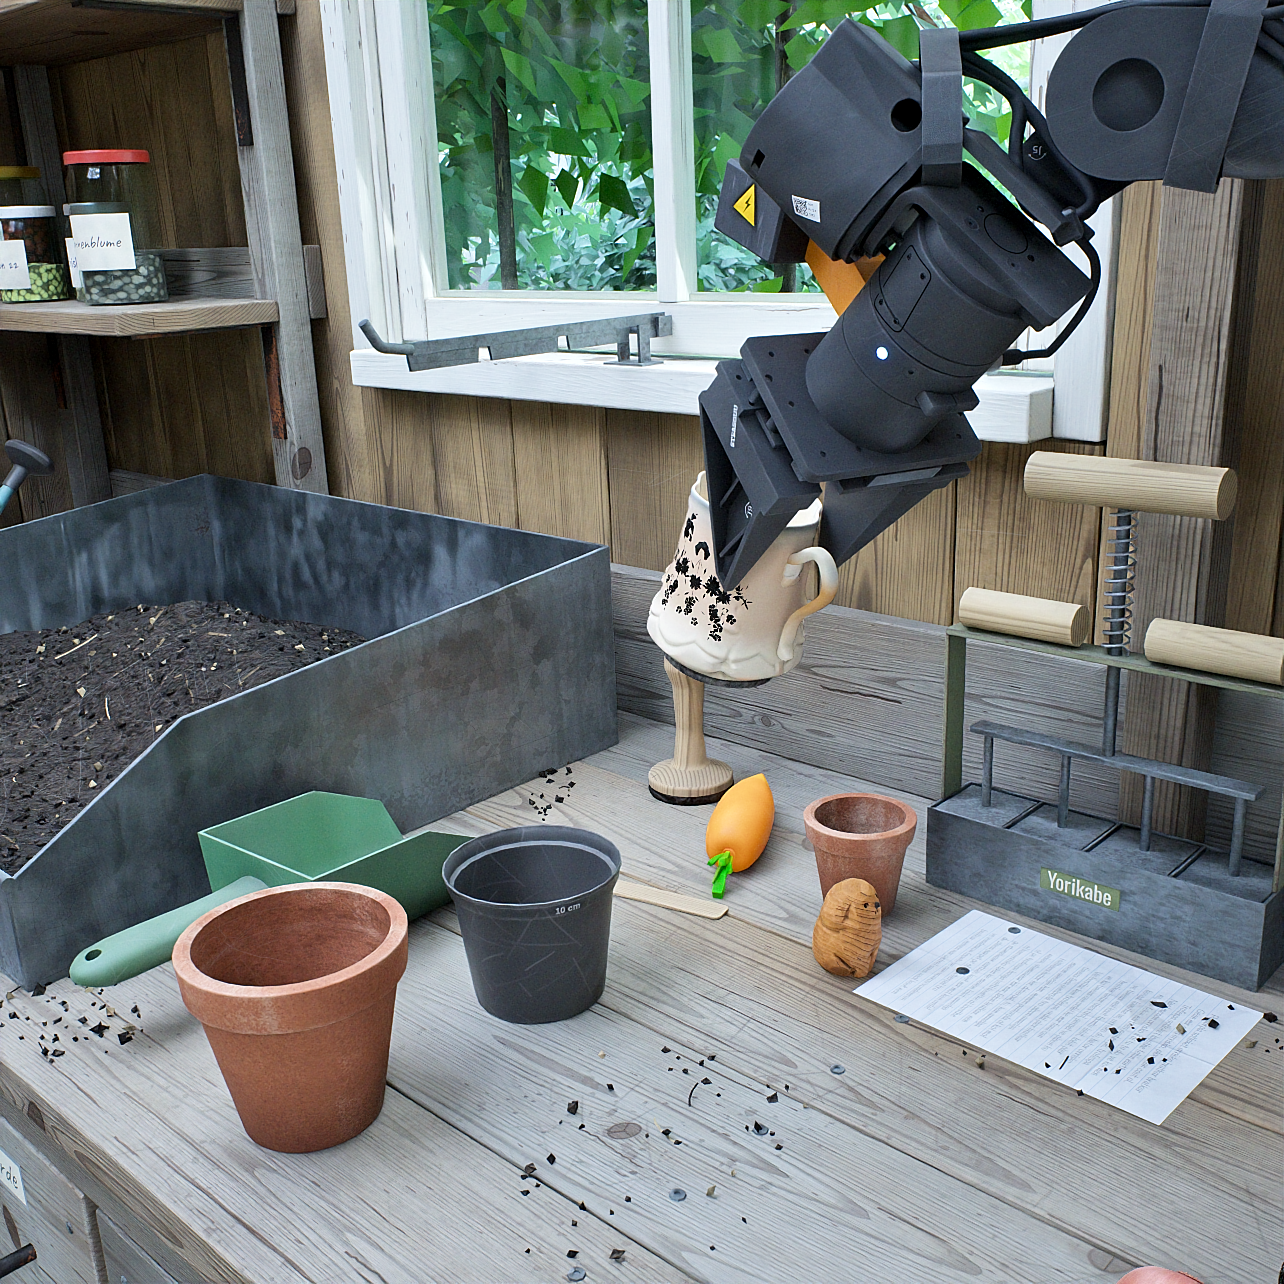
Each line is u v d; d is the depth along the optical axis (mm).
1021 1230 588
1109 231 840
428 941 844
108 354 1756
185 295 1538
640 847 959
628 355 1132
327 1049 629
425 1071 715
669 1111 675
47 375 1767
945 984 775
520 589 1035
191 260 1526
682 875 916
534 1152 649
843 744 1059
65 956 816
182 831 859
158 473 1743
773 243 595
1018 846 837
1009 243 527
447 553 1238
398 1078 710
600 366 1122
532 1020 750
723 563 668
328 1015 617
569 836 806
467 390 1241
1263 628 840
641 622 1178
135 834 836
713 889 880
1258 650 725
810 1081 694
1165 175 485
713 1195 616
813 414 590
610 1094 690
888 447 593
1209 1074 687
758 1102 679
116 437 1796
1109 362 868
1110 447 878
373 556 1319
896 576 1014
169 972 820
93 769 1104
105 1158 665
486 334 1003
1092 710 908
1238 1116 657
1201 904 764
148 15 1293
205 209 1521
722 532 660
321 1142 653
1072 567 916
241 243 1490
